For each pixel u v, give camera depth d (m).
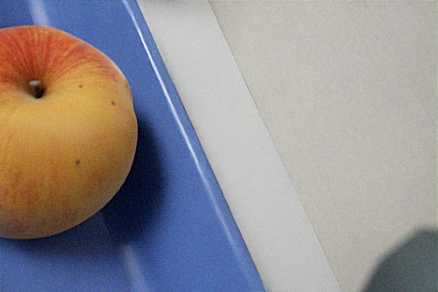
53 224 0.136
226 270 0.158
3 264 0.158
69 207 0.132
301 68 0.288
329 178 0.279
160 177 0.177
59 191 0.125
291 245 0.238
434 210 0.230
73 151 0.123
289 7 0.292
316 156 0.285
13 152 0.116
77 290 0.167
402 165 0.241
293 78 0.294
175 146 0.172
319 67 0.278
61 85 0.131
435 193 0.229
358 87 0.258
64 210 0.132
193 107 0.249
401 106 0.239
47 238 0.170
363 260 0.265
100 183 0.134
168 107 0.174
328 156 0.278
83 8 0.205
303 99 0.289
